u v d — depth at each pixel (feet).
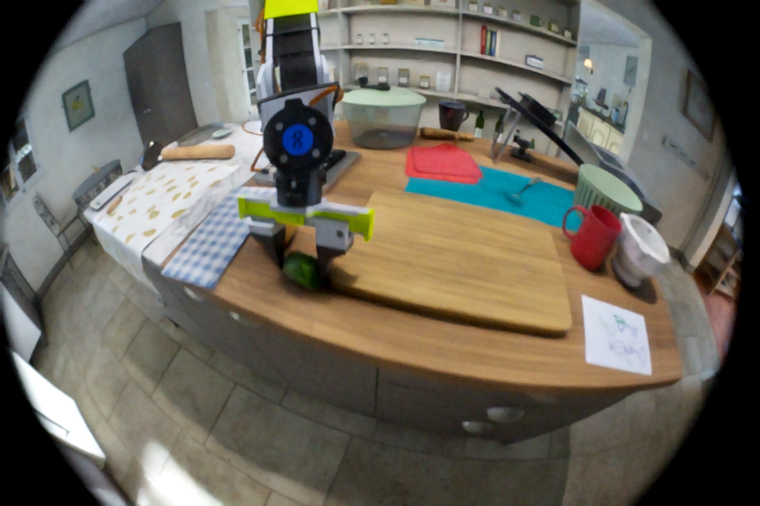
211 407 2.998
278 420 3.014
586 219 1.154
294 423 3.004
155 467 1.861
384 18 4.727
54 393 1.257
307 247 1.376
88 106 4.534
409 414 2.039
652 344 0.724
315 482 2.340
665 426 1.369
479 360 0.888
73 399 1.931
